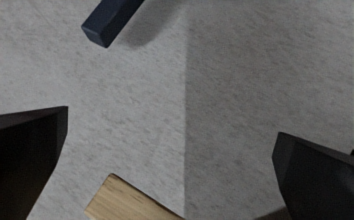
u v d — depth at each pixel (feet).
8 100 1.717
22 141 0.315
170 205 1.386
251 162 1.394
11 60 1.810
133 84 1.627
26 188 0.341
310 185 0.366
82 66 1.716
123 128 1.550
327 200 0.340
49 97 1.682
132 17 1.777
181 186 1.407
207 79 1.569
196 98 1.543
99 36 1.536
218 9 1.702
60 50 1.778
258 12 1.656
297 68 1.512
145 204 0.586
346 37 1.527
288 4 1.643
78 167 1.517
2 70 1.795
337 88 1.447
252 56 1.573
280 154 0.434
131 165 1.478
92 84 1.667
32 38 1.841
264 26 1.621
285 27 1.599
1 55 1.835
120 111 1.585
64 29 1.826
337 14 1.578
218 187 1.380
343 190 0.320
